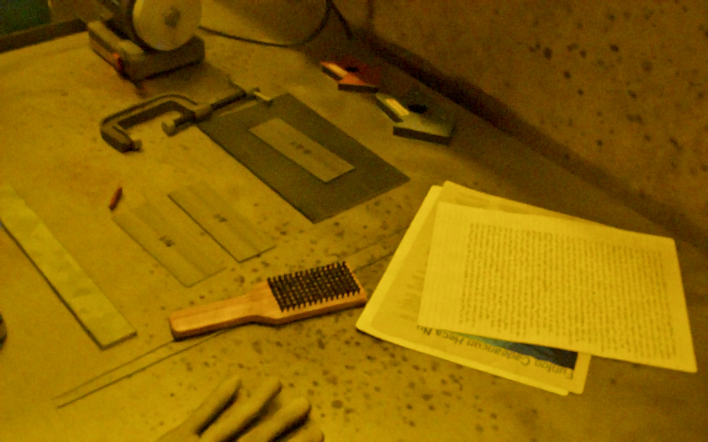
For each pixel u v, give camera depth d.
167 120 1.171
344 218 1.058
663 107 1.089
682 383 0.878
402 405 0.837
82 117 1.201
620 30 1.098
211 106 1.215
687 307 0.967
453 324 0.922
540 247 1.026
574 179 1.149
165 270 0.967
